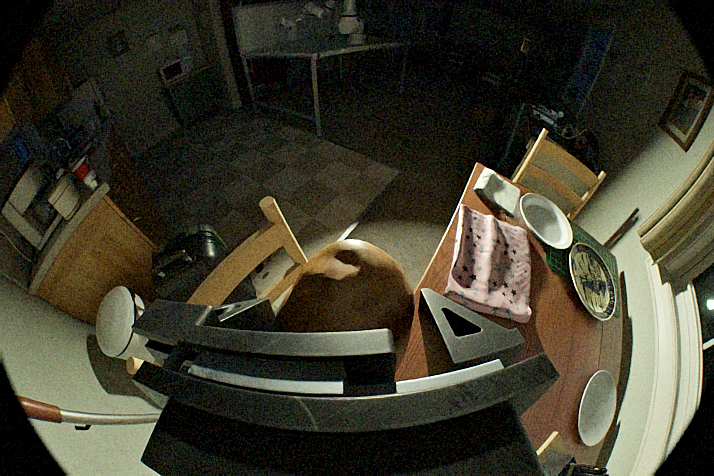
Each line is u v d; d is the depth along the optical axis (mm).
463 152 2084
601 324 349
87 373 243
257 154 1932
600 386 238
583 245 486
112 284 540
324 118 2381
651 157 355
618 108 620
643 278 332
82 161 328
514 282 440
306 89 3066
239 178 1721
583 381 269
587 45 994
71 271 330
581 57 1165
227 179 1714
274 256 1293
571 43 1430
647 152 383
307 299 87
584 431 177
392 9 4011
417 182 1742
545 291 430
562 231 536
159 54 1527
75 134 670
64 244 290
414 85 3384
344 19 1406
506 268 463
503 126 2383
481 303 402
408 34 5259
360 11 3302
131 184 918
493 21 3771
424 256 1334
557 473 111
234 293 885
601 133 848
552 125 1102
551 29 2444
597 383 246
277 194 1608
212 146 2065
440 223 1496
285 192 1623
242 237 1364
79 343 291
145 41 1217
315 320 83
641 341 235
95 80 760
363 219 1490
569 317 380
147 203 1117
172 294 633
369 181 1722
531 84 2062
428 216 1529
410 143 2103
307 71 3852
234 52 1983
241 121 2407
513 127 1147
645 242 302
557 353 331
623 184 579
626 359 265
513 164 1331
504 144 1427
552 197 1133
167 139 2298
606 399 207
